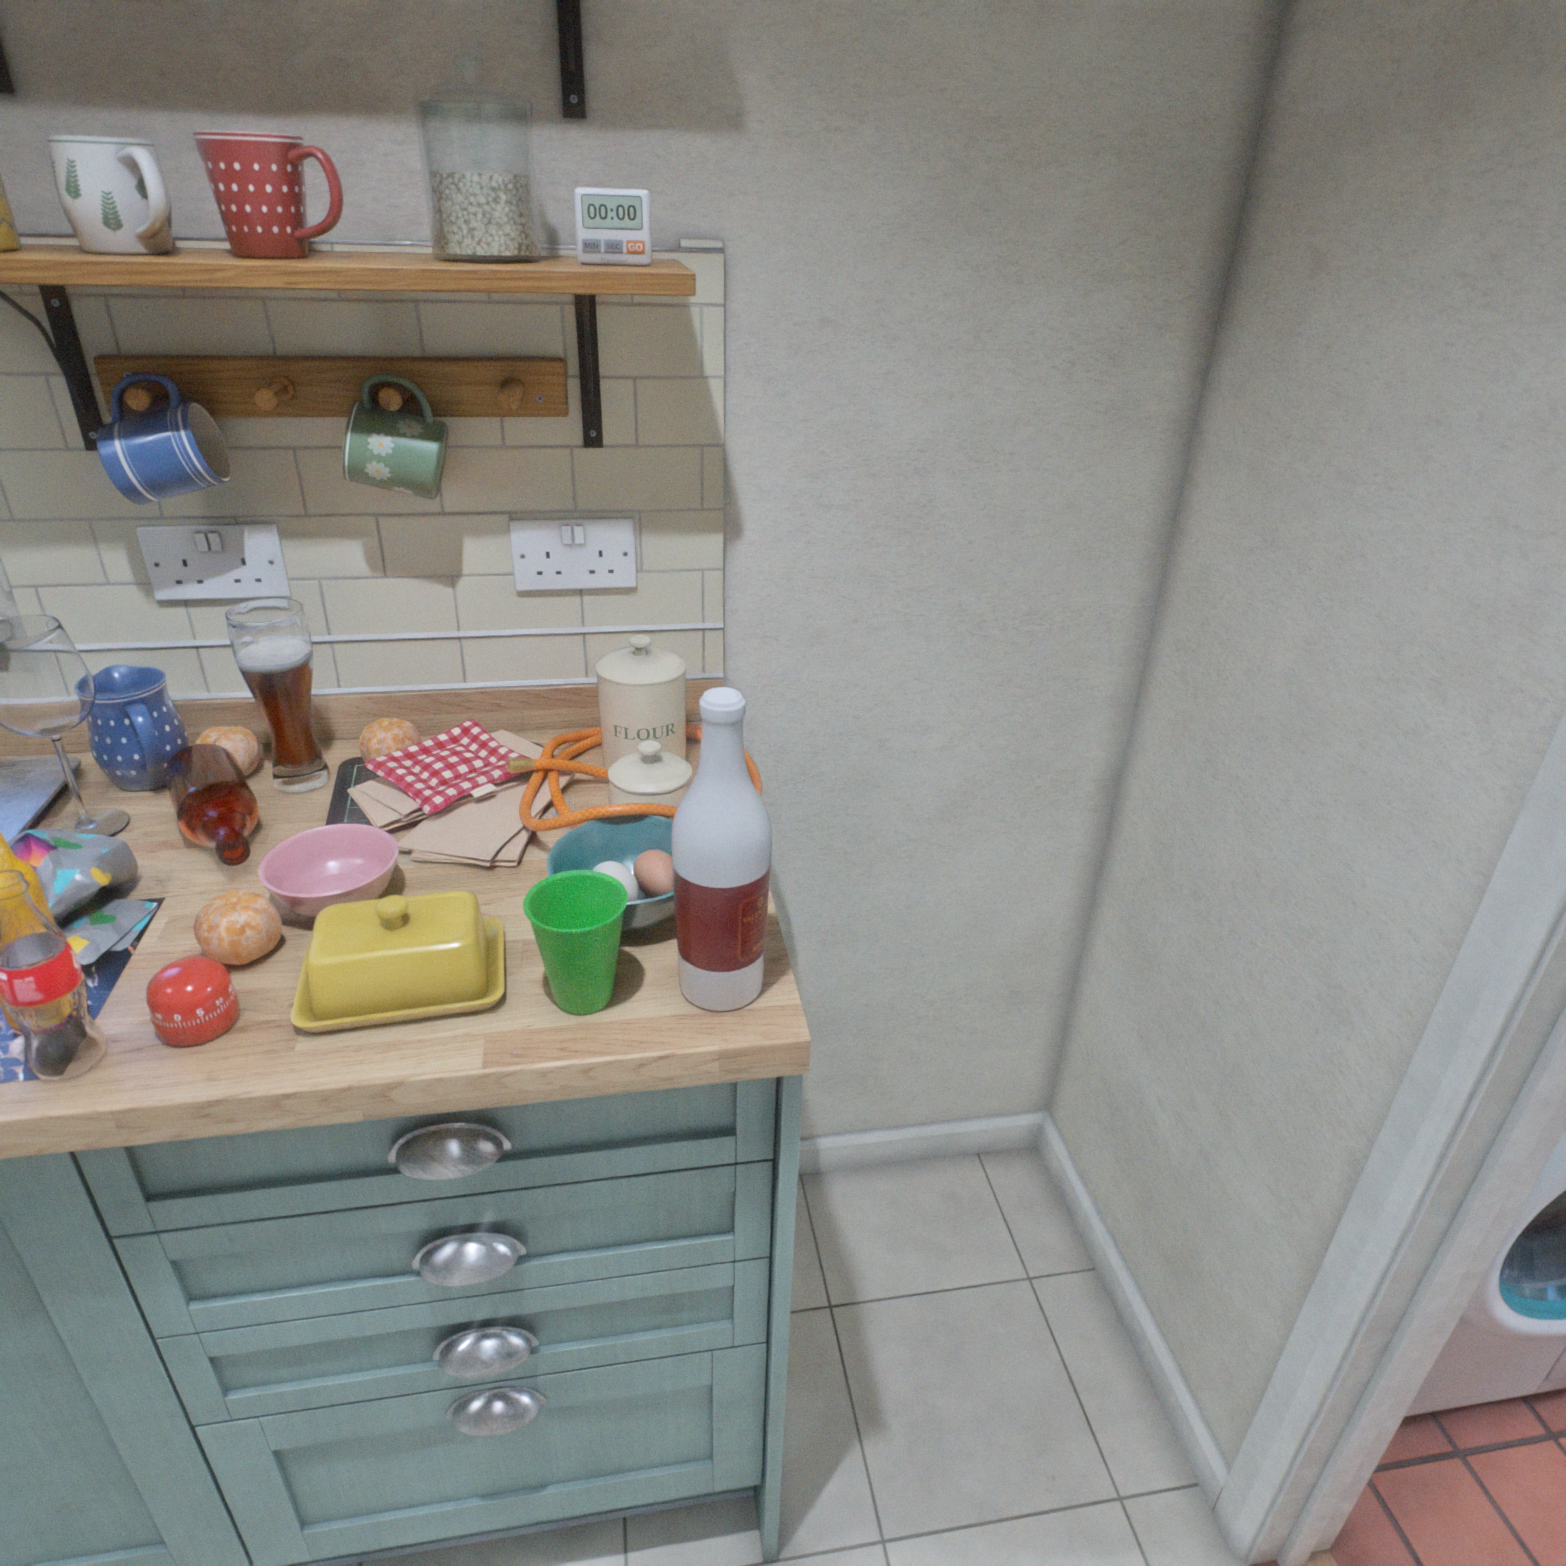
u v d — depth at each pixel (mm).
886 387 1228
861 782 1491
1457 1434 1494
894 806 1521
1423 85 933
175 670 1239
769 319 1170
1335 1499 1262
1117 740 1531
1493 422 880
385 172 1042
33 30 945
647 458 1212
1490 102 866
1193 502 1329
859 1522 1372
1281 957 1205
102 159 876
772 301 1161
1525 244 841
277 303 1074
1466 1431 1498
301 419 1130
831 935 1619
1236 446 1233
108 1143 798
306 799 1179
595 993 873
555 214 1085
